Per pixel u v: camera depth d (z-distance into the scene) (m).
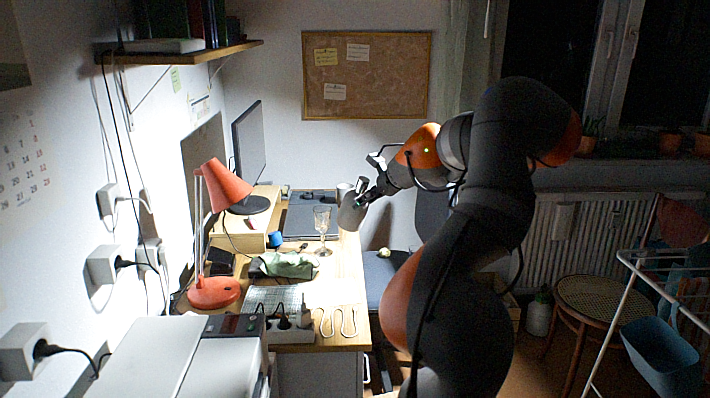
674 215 1.814
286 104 2.188
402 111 2.217
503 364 0.724
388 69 2.141
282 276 1.527
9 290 0.733
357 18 2.063
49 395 0.830
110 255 0.967
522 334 2.402
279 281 1.497
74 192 0.918
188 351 0.942
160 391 0.840
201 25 1.231
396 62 2.131
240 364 0.908
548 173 2.388
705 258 1.291
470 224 0.774
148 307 1.268
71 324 0.902
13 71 0.742
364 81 2.156
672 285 1.326
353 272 1.554
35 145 0.794
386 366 2.017
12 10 0.742
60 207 0.871
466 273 0.829
